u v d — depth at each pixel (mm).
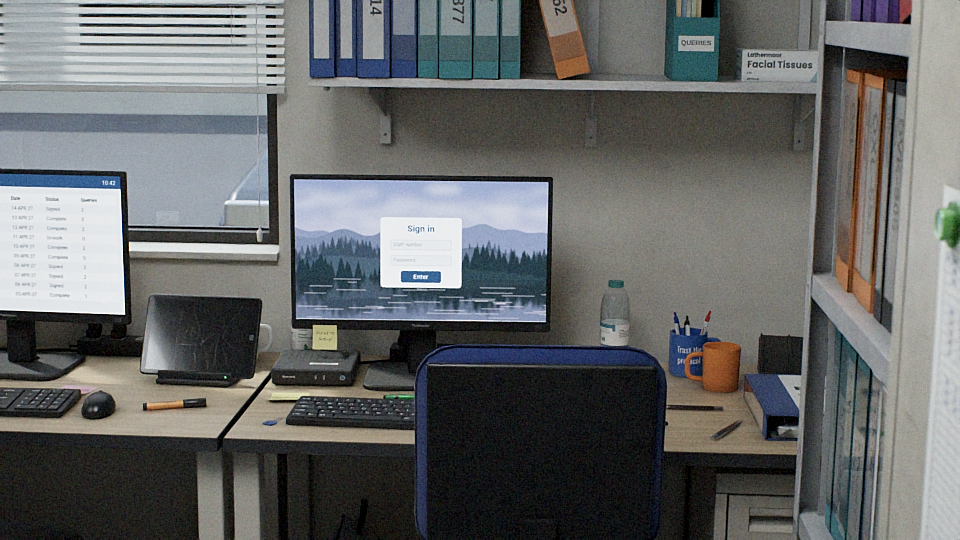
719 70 3083
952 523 934
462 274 2929
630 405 2335
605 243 3169
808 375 2082
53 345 3296
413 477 3188
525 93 3119
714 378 2928
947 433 953
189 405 2774
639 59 3090
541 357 2336
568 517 2395
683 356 3032
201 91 3119
